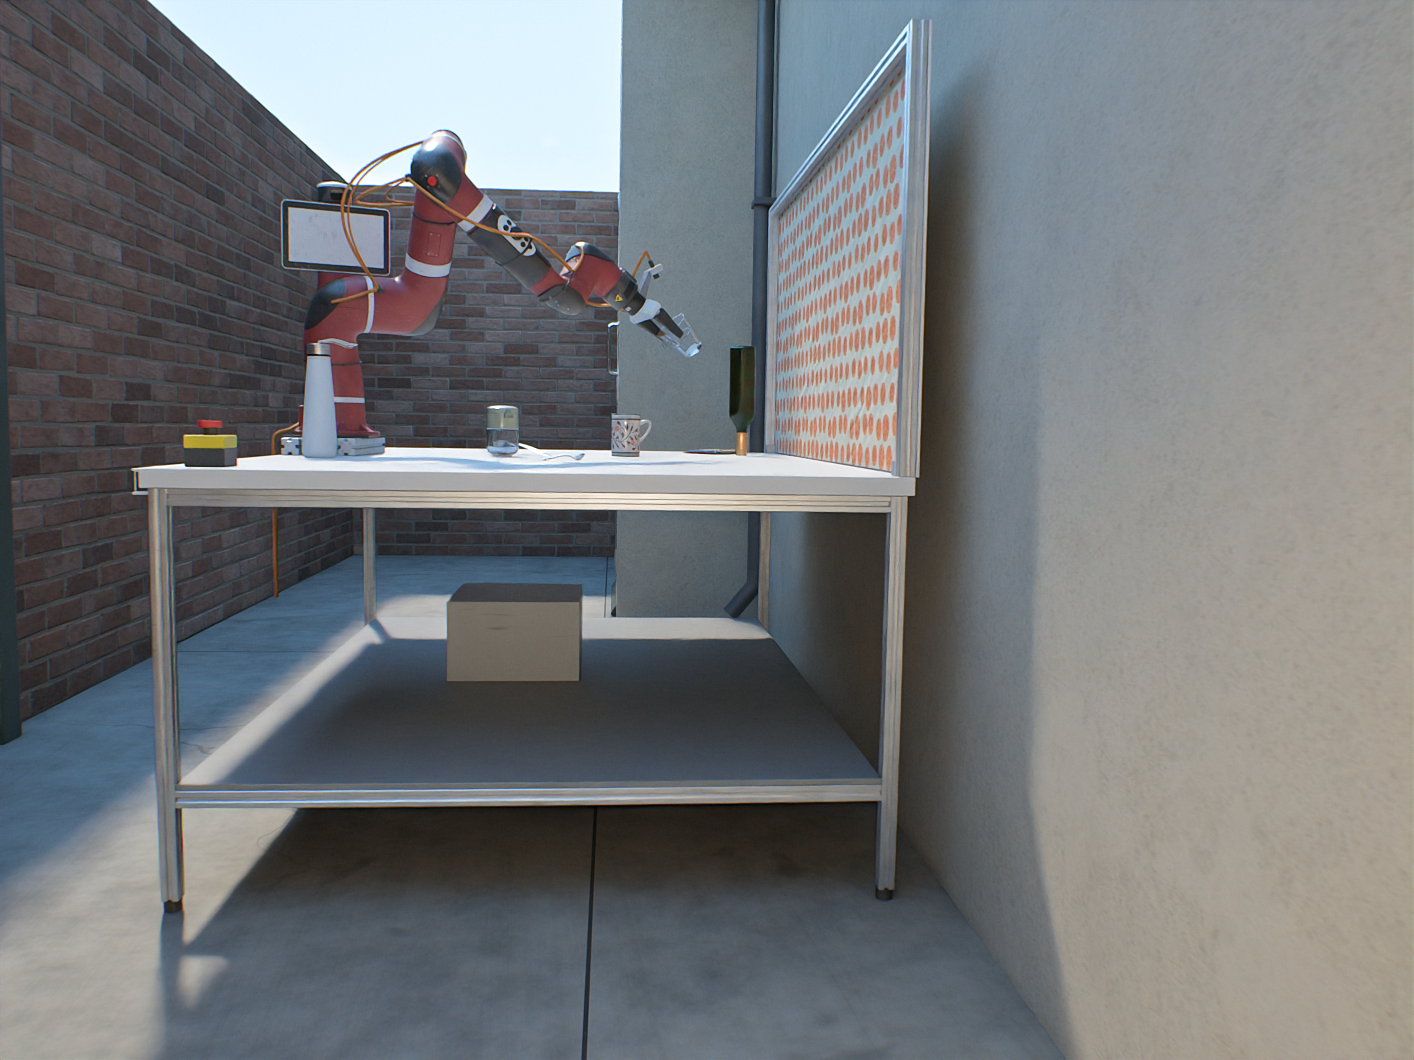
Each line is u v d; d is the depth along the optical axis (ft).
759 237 14.033
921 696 7.257
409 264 8.647
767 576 11.727
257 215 16.489
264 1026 5.034
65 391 10.736
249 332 16.201
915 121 6.139
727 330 14.660
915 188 6.171
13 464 9.793
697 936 6.033
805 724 7.617
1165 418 4.065
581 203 22.672
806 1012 5.256
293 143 18.310
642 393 14.641
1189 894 3.852
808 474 6.451
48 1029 4.951
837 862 7.101
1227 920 3.608
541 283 8.223
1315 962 3.145
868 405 7.445
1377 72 2.915
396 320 8.729
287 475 5.992
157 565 6.019
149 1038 4.906
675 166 14.420
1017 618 5.547
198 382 14.223
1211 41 3.749
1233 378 3.613
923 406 7.275
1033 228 5.371
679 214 14.478
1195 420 3.852
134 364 12.307
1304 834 3.209
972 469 6.268
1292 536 3.288
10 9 9.593
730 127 14.433
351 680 8.675
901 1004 5.341
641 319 8.899
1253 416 3.497
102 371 11.526
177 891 6.168
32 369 10.118
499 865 6.960
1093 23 4.692
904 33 6.214
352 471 6.020
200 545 14.365
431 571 20.644
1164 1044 4.004
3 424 9.203
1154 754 4.121
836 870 6.971
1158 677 4.098
